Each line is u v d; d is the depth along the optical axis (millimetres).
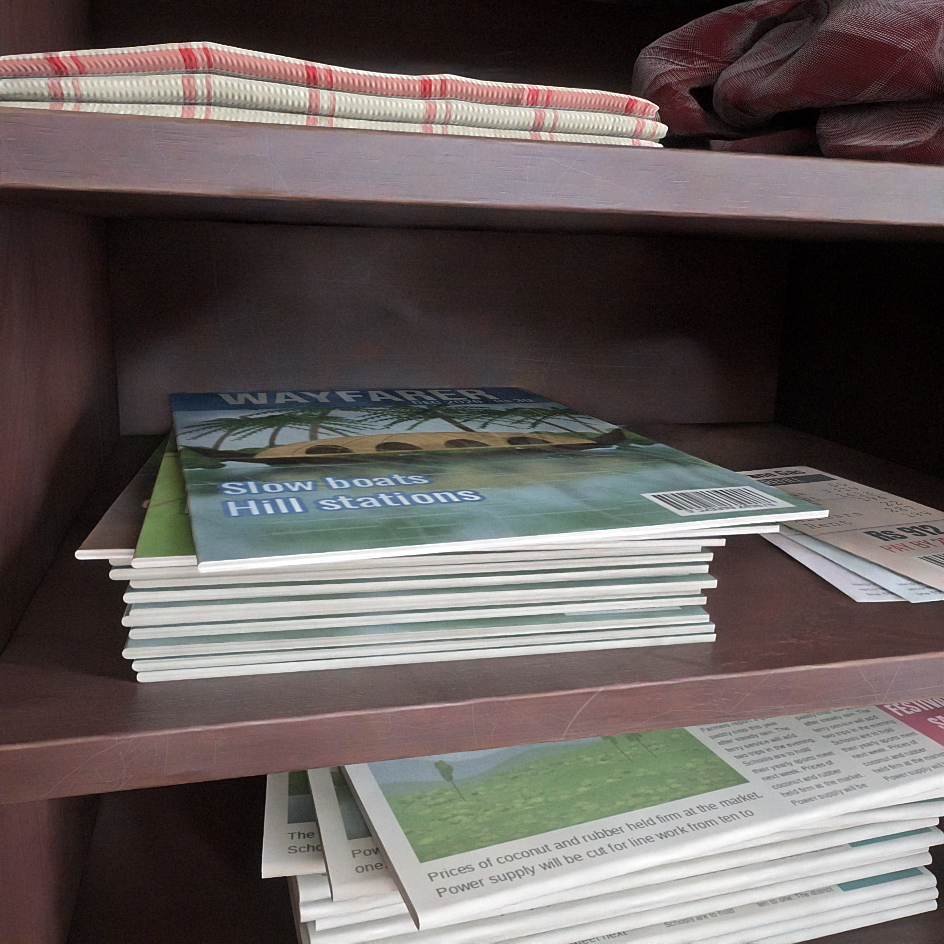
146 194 217
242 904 409
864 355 630
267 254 610
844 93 359
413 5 595
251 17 573
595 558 305
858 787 351
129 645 274
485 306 656
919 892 411
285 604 281
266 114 254
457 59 610
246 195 222
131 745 249
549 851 309
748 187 254
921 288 576
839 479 539
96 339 523
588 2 622
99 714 257
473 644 296
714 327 706
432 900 284
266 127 219
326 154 224
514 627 298
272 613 286
